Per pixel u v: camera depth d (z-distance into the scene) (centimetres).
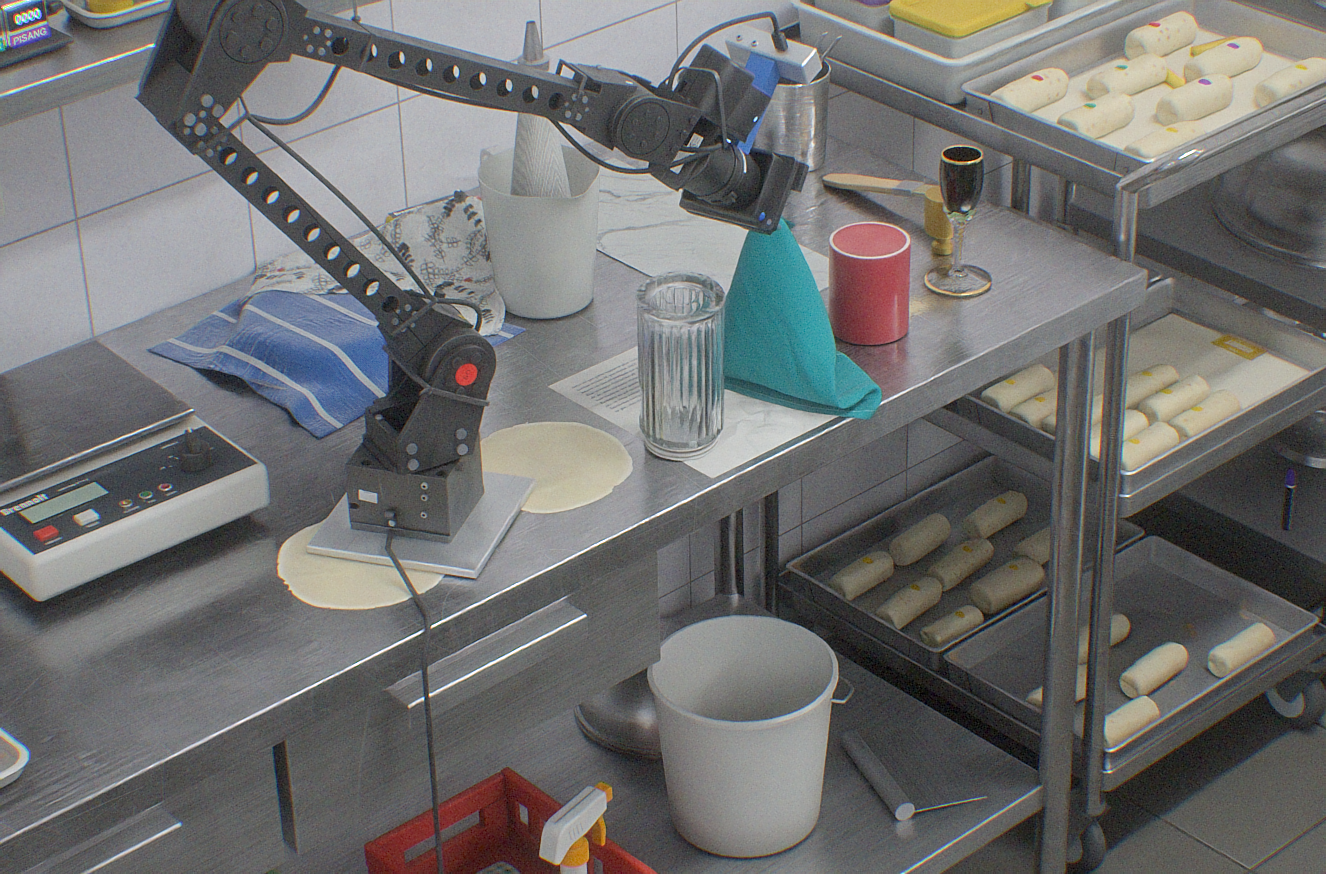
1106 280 297.2
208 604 249.6
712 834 320.5
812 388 273.5
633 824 327.5
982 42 326.4
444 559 253.1
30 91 252.3
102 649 244.1
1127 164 305.7
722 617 327.4
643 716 337.2
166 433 263.4
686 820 322.2
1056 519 313.5
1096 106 315.3
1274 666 359.4
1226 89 320.6
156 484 255.7
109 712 236.3
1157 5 339.7
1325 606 366.0
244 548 257.2
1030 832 359.4
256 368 282.9
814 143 319.5
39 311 287.7
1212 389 345.6
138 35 261.1
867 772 332.0
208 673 240.7
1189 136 310.4
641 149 251.0
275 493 265.1
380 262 302.9
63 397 266.4
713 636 327.7
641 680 337.9
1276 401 339.0
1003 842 357.9
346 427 275.1
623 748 339.3
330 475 267.6
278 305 288.6
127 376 269.5
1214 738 375.2
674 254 304.2
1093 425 335.4
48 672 241.4
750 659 329.5
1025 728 349.8
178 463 258.7
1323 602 401.5
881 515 388.2
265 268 302.6
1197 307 360.8
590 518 260.1
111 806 228.6
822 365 272.8
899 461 393.4
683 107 251.4
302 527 259.9
